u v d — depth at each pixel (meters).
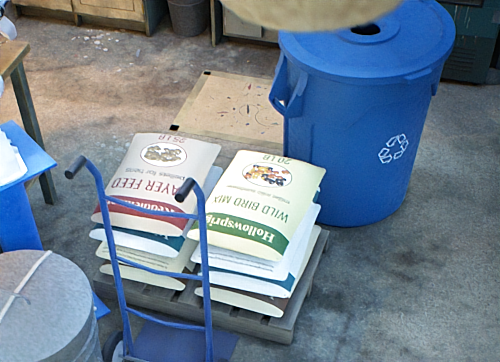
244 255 3.034
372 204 3.539
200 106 4.317
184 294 3.353
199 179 3.196
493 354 3.162
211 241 2.995
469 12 3.894
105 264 3.414
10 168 2.754
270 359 3.239
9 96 4.528
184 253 3.260
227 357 3.255
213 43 4.643
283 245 2.943
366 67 2.970
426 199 3.732
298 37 3.145
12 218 2.982
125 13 4.692
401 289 3.408
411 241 3.575
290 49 3.099
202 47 4.667
